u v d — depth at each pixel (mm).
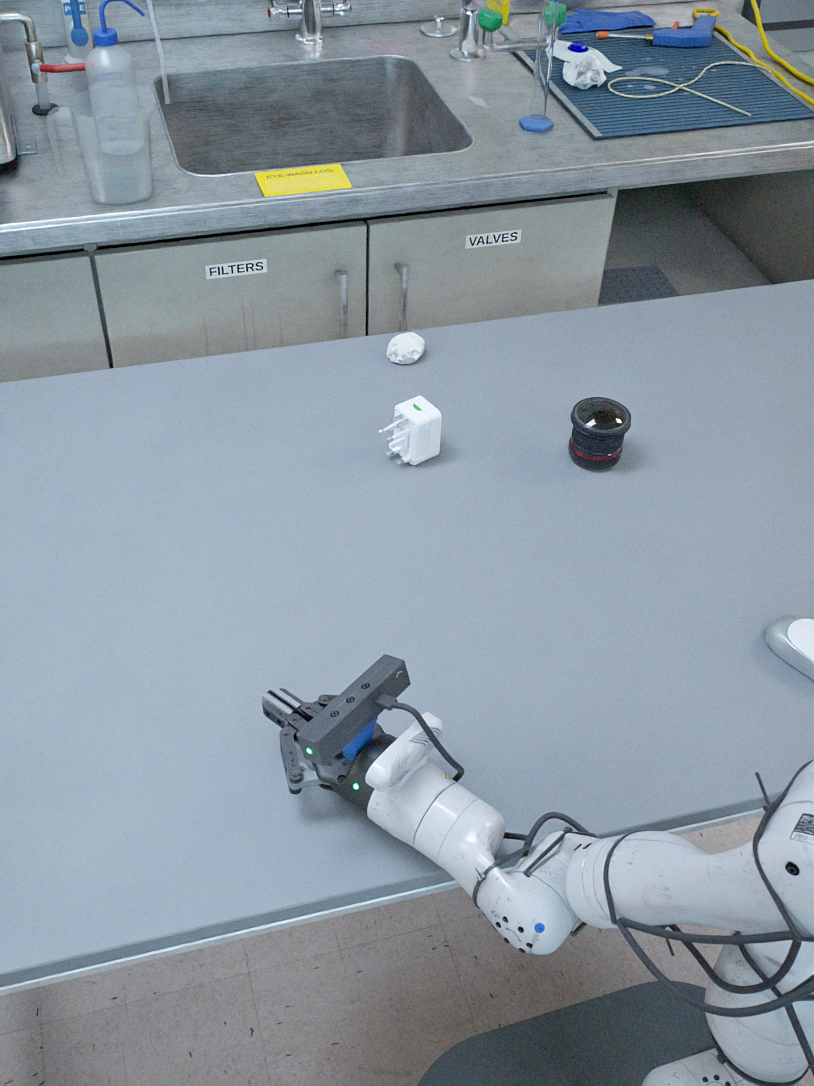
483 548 1340
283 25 2028
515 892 928
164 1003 1654
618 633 1247
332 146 2038
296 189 1585
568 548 1344
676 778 1110
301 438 1482
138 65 1900
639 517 1387
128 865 1025
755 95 1868
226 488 1405
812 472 1460
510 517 1381
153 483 1408
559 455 1471
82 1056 1596
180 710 1154
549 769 1114
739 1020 827
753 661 1223
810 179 2010
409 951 1722
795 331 1702
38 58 1697
